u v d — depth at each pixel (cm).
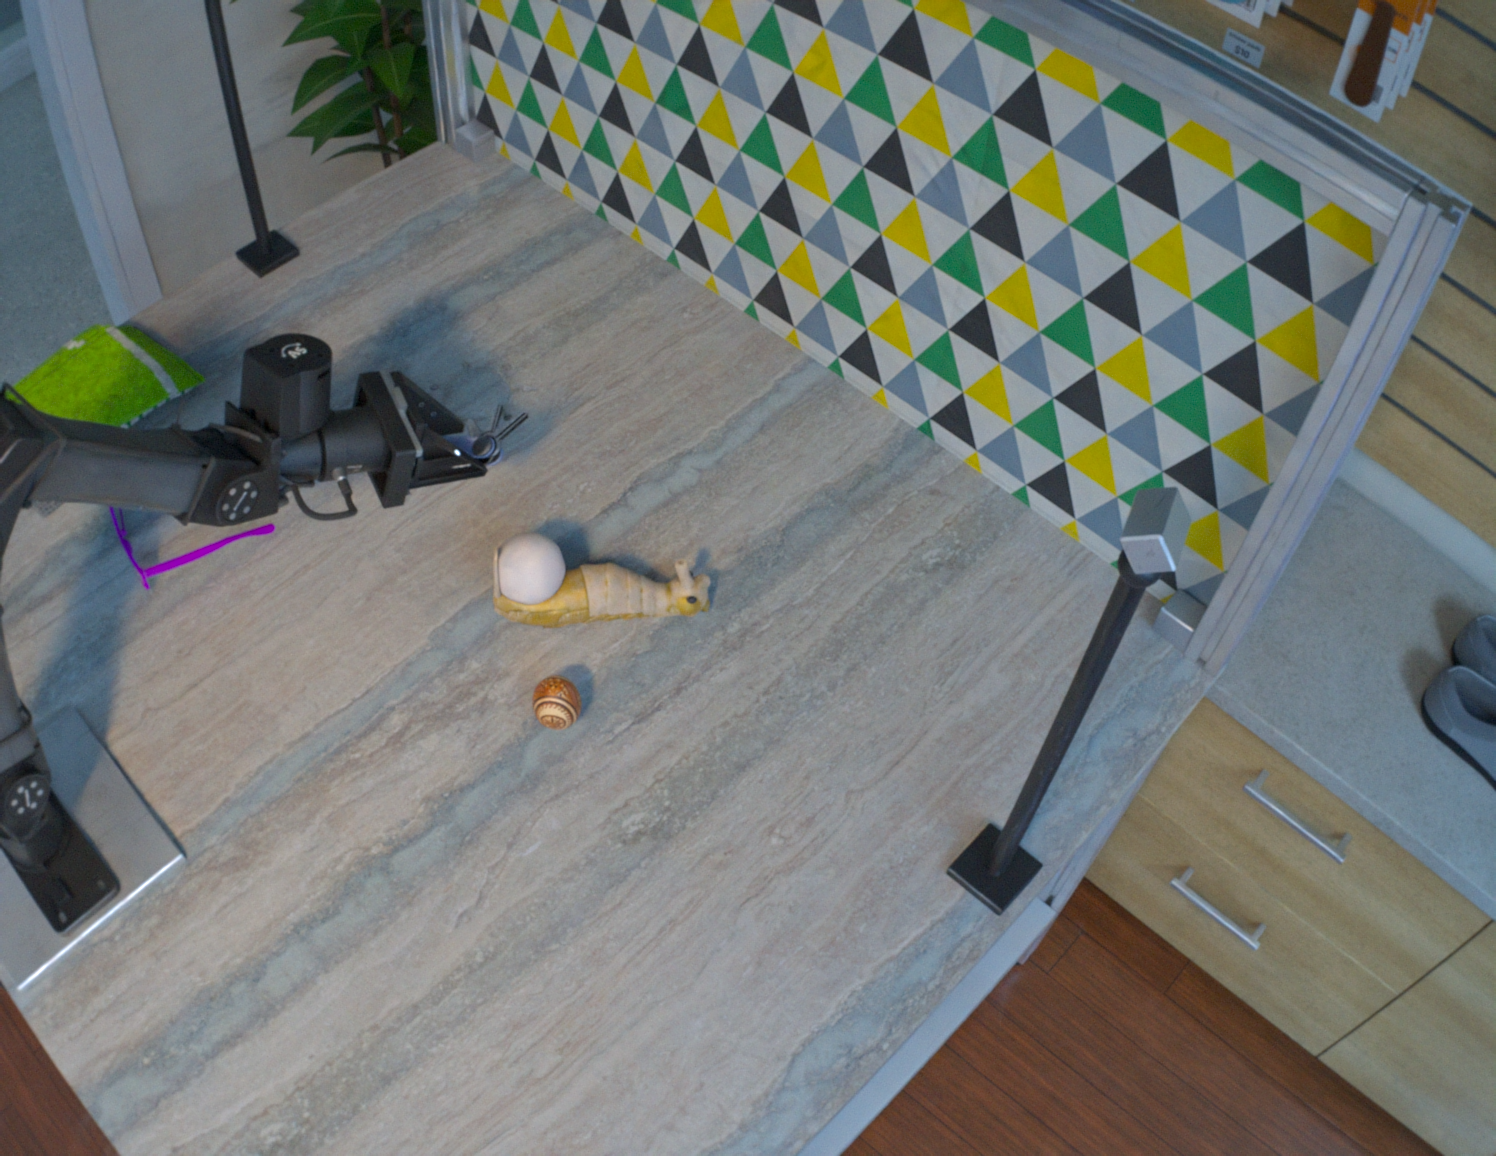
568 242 154.6
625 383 140.8
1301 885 153.0
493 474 132.0
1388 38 109.6
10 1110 158.6
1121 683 121.3
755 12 118.3
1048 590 127.4
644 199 149.2
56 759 107.1
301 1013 97.1
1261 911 162.1
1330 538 155.6
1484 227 125.1
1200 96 87.7
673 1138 93.7
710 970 102.4
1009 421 128.3
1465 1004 141.0
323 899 103.3
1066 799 113.6
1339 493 160.3
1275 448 106.0
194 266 240.5
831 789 113.0
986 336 123.5
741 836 109.8
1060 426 123.6
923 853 109.8
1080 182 104.4
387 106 207.8
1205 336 104.6
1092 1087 176.9
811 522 130.7
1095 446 121.7
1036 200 109.0
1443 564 154.4
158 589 120.7
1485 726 131.8
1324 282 92.9
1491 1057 142.0
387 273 149.8
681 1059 97.7
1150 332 108.7
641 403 139.1
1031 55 99.8
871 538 130.0
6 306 261.9
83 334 134.9
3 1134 155.7
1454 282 133.6
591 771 112.6
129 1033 94.0
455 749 112.9
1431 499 151.8
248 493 98.5
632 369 142.1
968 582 127.4
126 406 127.5
